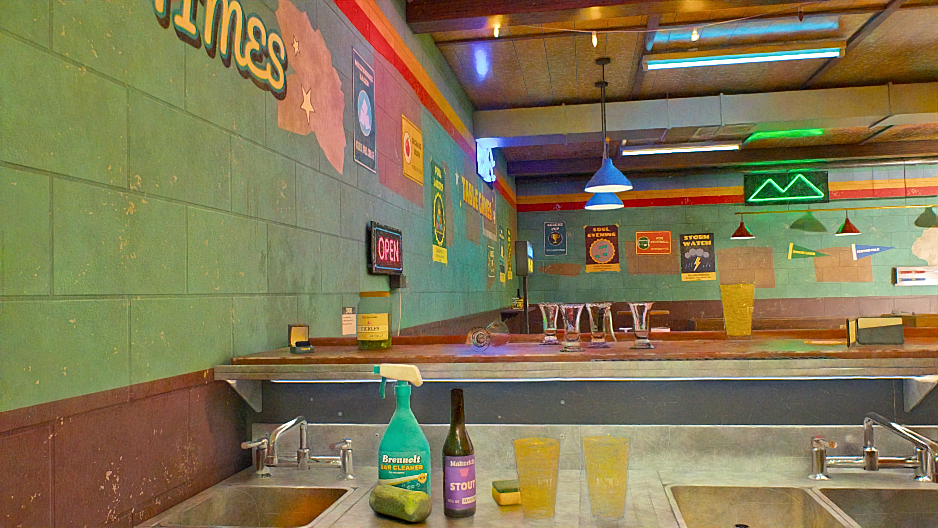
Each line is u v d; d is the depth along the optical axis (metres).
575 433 1.644
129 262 1.375
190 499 1.470
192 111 1.615
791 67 5.068
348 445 1.603
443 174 4.534
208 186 1.675
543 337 1.944
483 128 5.859
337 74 2.597
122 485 1.333
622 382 1.645
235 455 1.764
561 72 5.057
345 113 2.674
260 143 1.955
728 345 1.697
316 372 1.561
